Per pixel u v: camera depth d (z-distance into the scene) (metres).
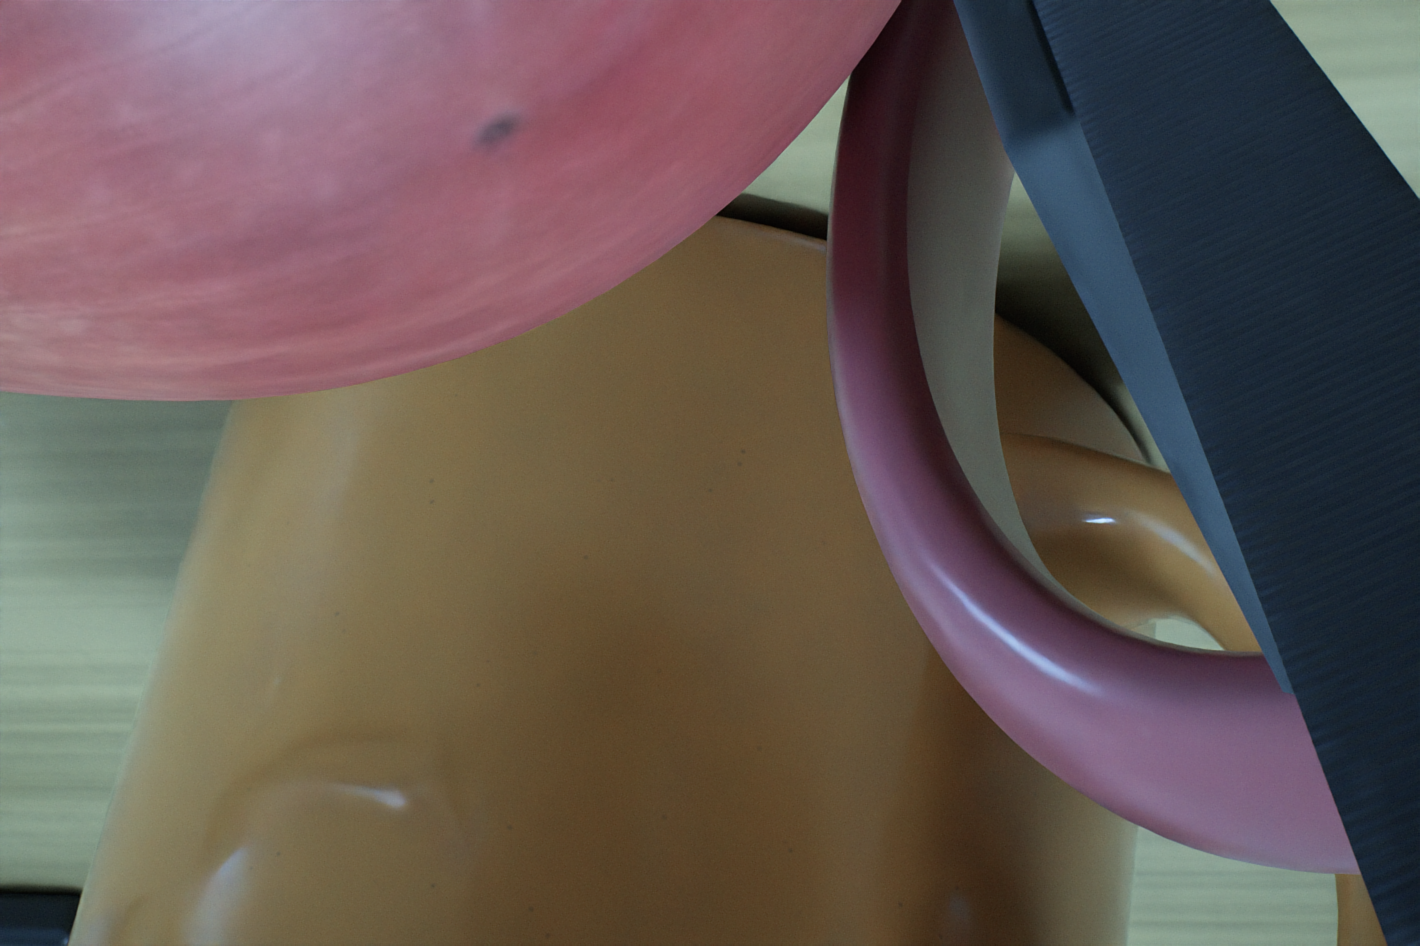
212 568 0.272
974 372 0.175
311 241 0.155
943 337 0.172
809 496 0.258
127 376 0.166
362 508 0.262
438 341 0.166
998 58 0.091
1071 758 0.157
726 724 0.247
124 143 0.149
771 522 0.256
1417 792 0.062
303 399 0.275
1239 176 0.080
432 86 0.150
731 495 0.257
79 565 0.341
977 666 0.159
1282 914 0.357
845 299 0.171
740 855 0.242
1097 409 0.279
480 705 0.248
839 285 0.172
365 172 0.152
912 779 0.250
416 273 0.159
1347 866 0.154
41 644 0.356
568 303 0.170
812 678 0.251
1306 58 0.083
